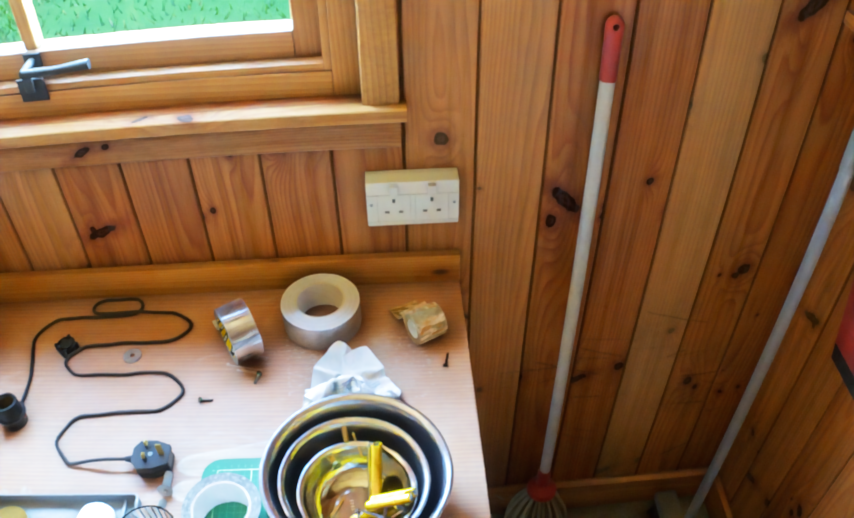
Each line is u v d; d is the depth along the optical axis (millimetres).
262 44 1093
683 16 1051
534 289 1414
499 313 1453
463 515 1024
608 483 1900
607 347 1547
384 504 982
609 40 1047
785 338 1538
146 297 1329
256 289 1340
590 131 1181
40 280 1287
